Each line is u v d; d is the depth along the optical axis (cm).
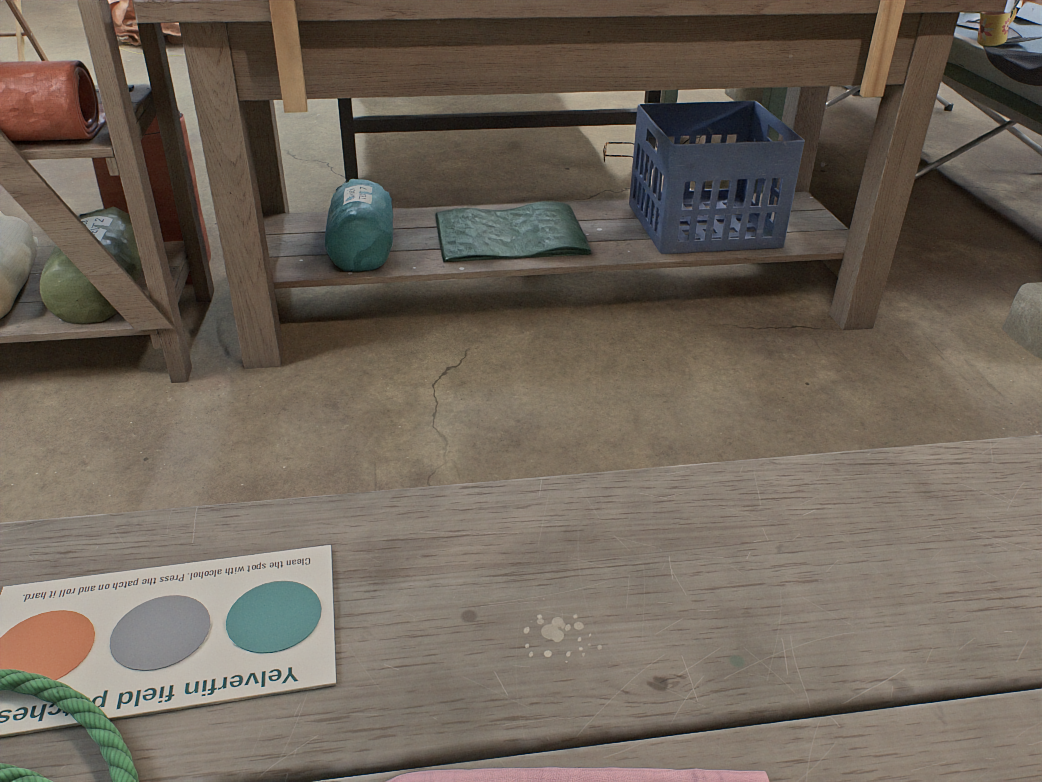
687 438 189.5
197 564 38.6
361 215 206.4
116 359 211.0
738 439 189.6
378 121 294.7
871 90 185.1
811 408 199.6
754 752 31.8
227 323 226.0
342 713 32.8
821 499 43.2
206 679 33.7
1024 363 217.3
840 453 46.3
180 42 462.6
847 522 41.9
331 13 163.0
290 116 366.6
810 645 35.8
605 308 236.3
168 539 40.1
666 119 236.9
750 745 32.0
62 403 195.8
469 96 395.0
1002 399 204.1
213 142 178.5
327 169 317.2
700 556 39.8
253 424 190.8
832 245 229.1
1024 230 284.1
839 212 293.5
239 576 38.1
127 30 453.6
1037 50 280.1
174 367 200.9
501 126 302.2
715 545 40.4
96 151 172.1
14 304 201.6
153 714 32.6
